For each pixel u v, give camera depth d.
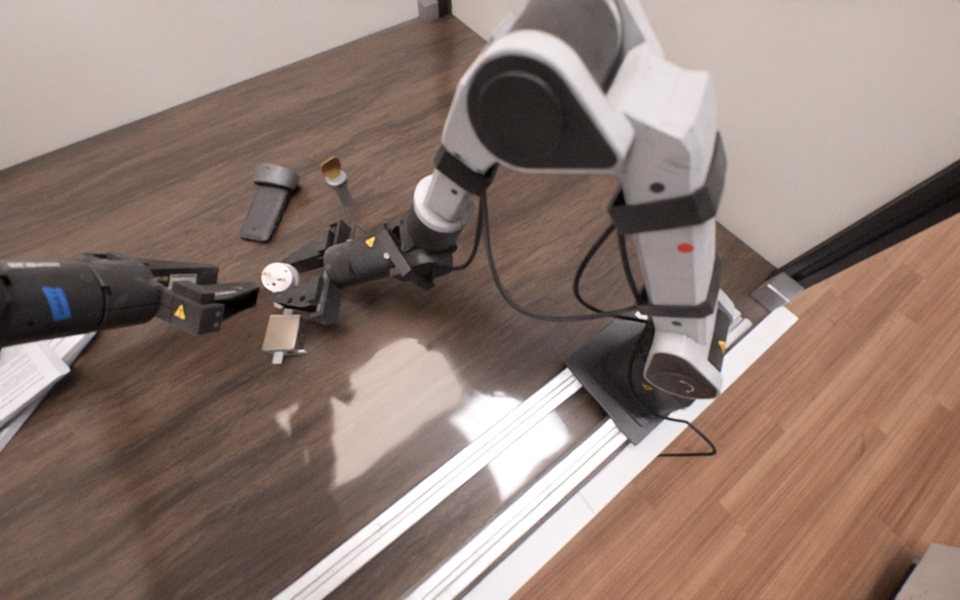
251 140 0.676
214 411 0.454
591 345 0.460
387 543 0.368
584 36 0.152
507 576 0.383
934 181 0.348
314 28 0.763
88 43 0.586
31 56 0.561
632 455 0.438
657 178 0.179
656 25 0.515
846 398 1.192
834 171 0.437
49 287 0.230
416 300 0.527
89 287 0.249
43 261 0.241
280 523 0.401
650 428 0.415
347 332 0.504
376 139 0.680
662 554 0.995
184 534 0.396
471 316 0.517
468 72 0.187
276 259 0.557
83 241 0.570
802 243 0.509
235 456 0.431
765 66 0.438
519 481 0.422
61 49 0.574
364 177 0.636
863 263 1.433
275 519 0.403
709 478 1.081
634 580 0.968
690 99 0.162
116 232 0.578
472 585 0.377
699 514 1.039
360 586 0.376
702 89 0.164
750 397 1.191
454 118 0.204
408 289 0.536
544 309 0.523
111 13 0.577
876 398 1.193
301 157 0.657
